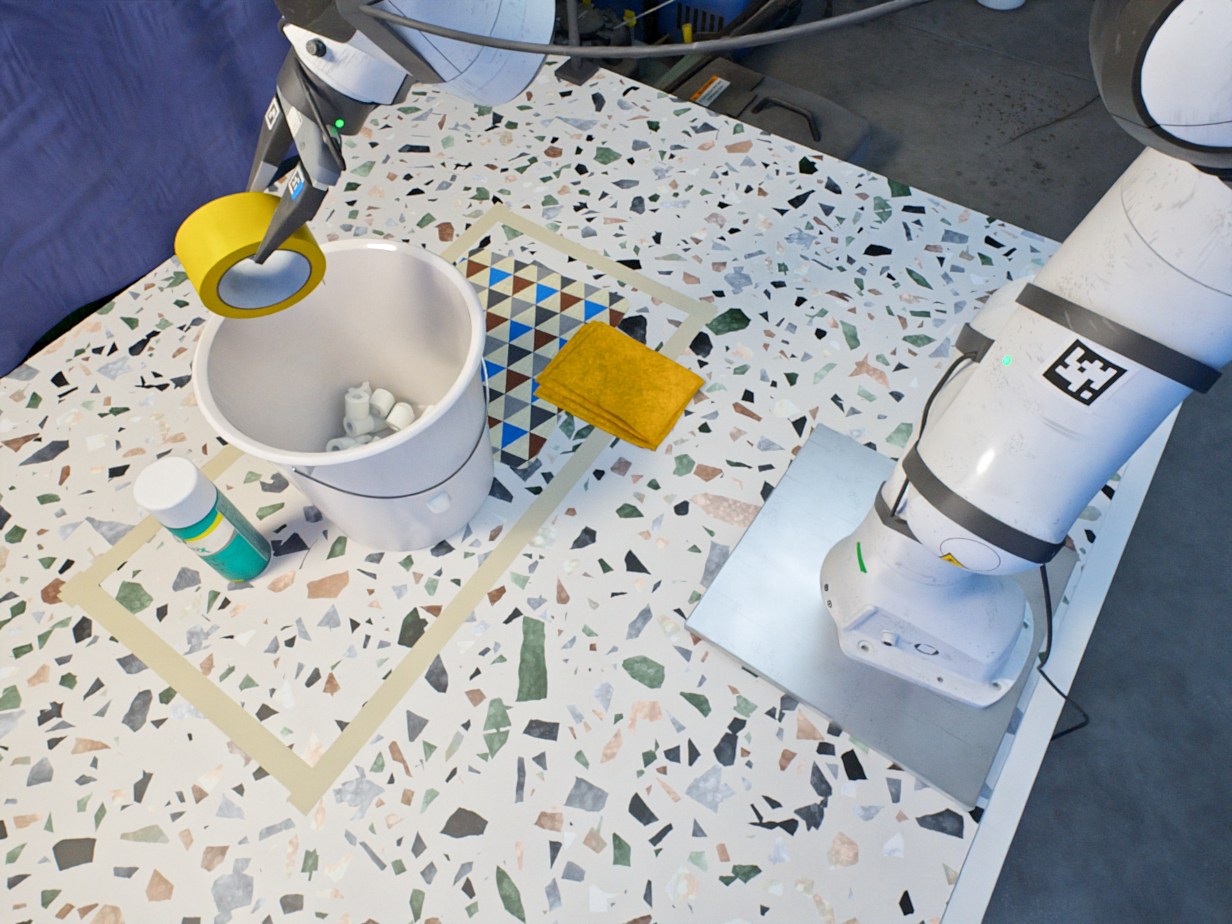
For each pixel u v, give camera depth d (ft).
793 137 6.638
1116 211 1.318
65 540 3.038
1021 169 7.726
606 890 2.359
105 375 3.471
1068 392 1.484
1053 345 1.475
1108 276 1.340
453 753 2.579
